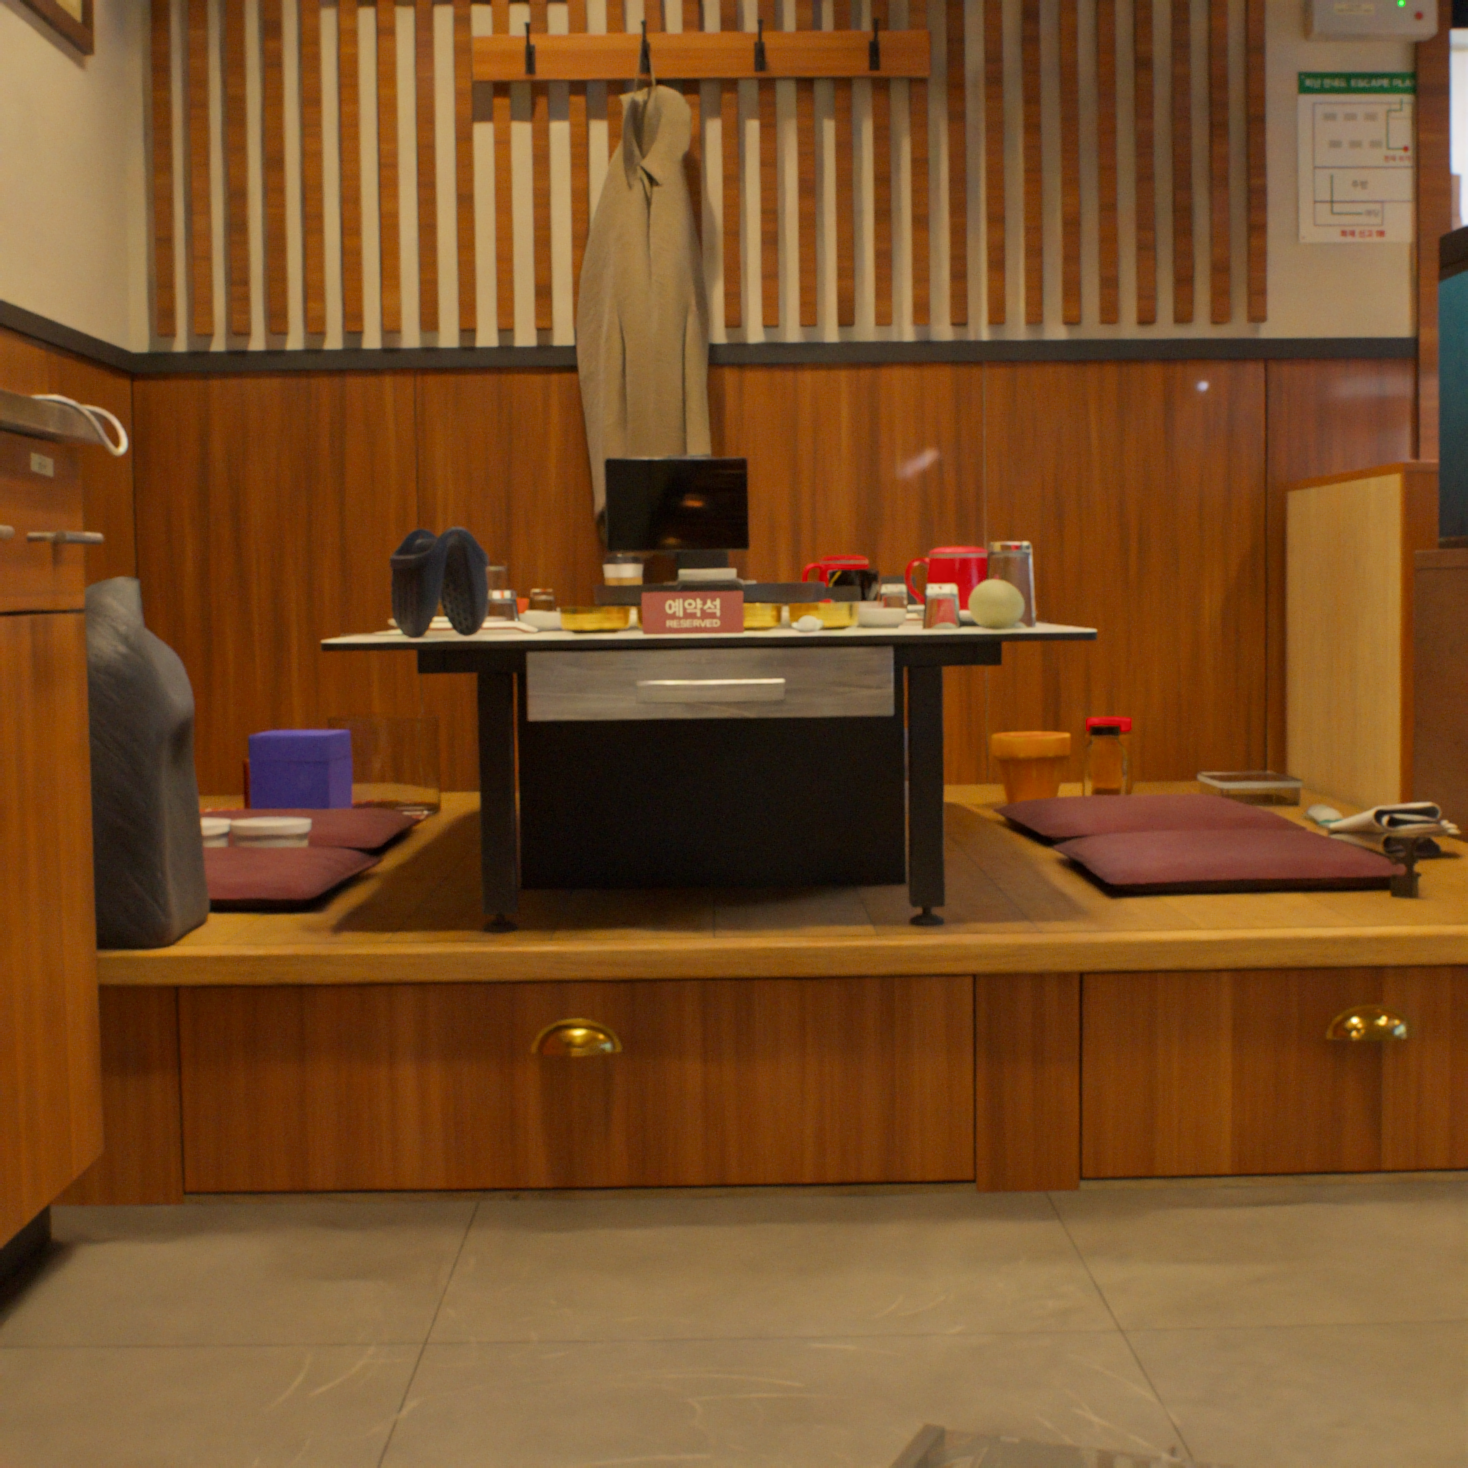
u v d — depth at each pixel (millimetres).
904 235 4405
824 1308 2161
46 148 3836
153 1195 2551
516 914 2774
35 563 2209
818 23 4376
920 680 2617
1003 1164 2563
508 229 4365
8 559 2123
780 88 4383
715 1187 2561
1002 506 4441
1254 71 4367
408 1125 2548
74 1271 2302
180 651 4435
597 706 2565
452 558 2628
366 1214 2508
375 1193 2554
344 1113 2546
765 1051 2548
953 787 4418
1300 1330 2071
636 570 3589
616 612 2702
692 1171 2556
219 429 4409
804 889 2967
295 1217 2498
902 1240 2383
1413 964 2537
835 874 3010
